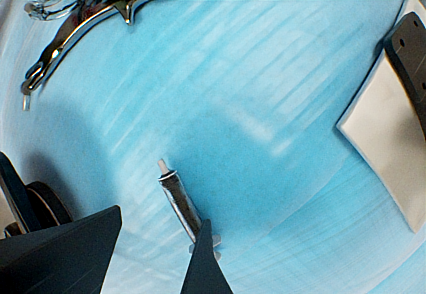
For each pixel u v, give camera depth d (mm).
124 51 113
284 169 121
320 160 120
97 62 115
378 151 104
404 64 78
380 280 147
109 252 74
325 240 133
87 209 147
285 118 114
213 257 53
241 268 145
